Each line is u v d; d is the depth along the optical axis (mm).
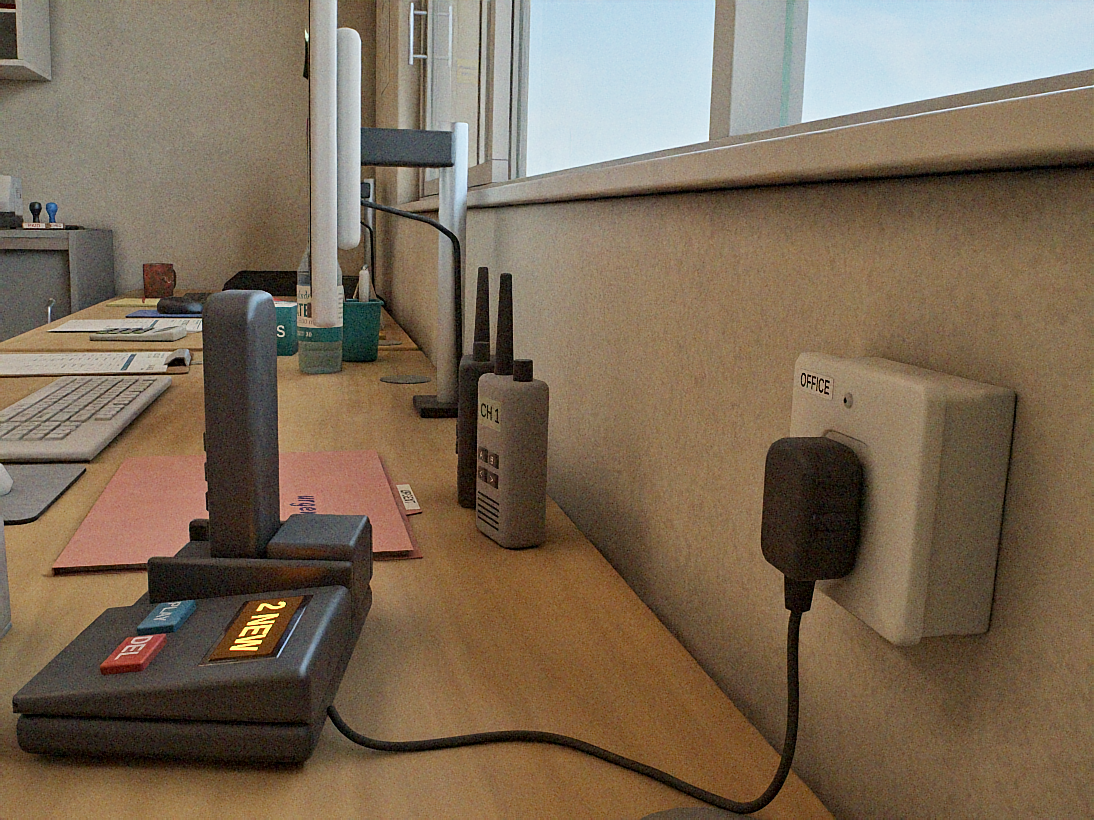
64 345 1680
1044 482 300
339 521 523
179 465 859
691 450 583
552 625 552
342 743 419
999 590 321
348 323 1545
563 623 555
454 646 521
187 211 3096
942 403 302
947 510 312
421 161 1101
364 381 1381
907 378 315
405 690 469
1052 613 297
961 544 316
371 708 451
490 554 669
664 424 626
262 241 3163
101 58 2960
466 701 460
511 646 523
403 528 698
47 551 646
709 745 426
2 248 2525
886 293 383
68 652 426
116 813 362
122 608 475
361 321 1550
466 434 762
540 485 677
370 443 995
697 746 425
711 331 551
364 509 742
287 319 1609
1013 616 314
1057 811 294
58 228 2708
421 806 375
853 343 407
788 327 462
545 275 933
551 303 912
